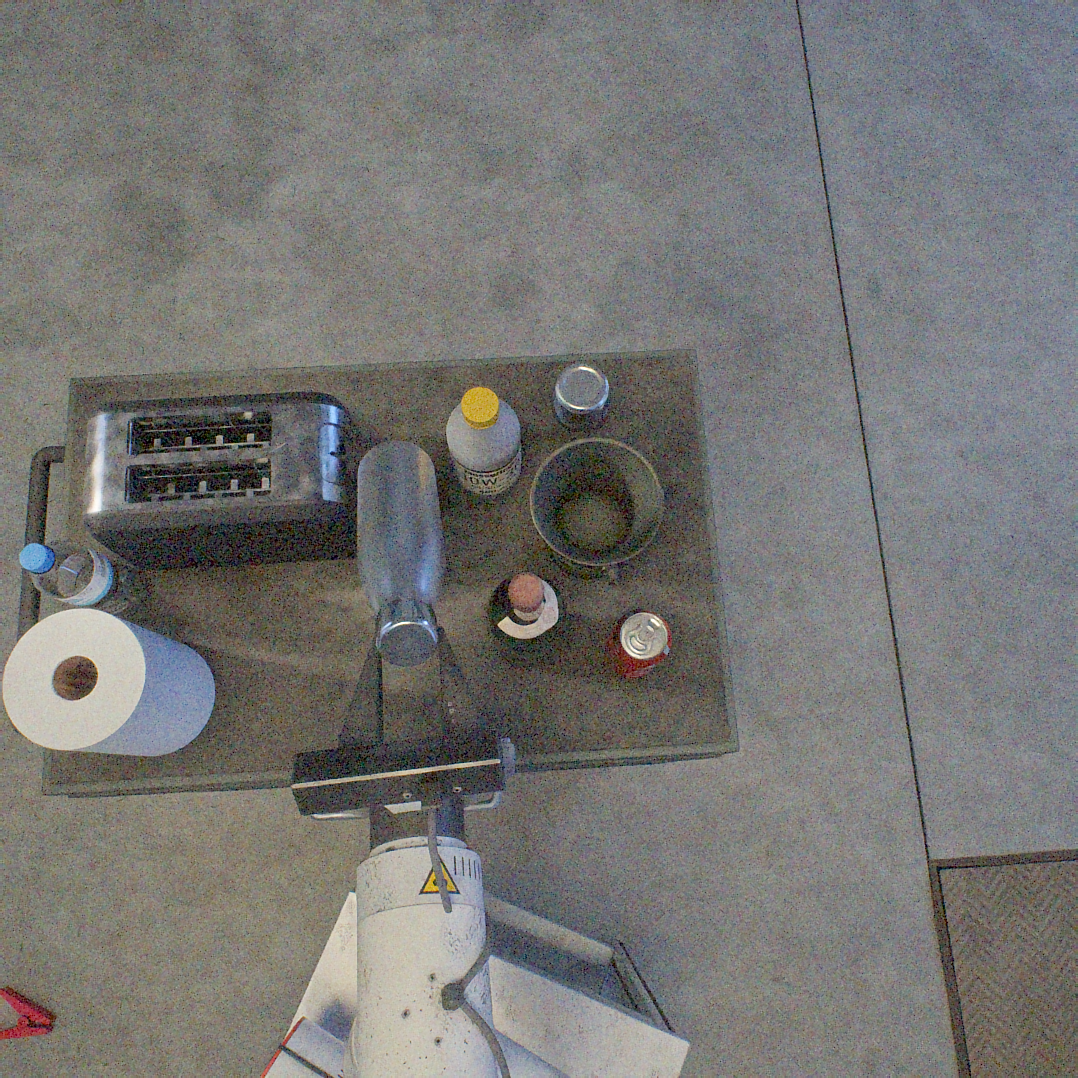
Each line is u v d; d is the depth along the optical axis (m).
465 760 0.565
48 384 2.026
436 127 2.208
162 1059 1.707
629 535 1.027
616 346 2.079
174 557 1.054
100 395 1.173
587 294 2.109
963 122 2.245
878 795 1.851
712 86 2.254
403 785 0.567
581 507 1.118
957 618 1.944
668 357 1.203
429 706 1.087
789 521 1.987
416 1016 0.532
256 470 1.008
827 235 2.160
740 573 1.957
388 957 0.553
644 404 1.186
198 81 2.224
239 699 1.084
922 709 1.895
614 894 1.795
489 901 1.656
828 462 2.022
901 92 2.262
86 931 1.757
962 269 2.146
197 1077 1.701
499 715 1.086
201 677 1.046
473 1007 0.547
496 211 2.156
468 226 2.145
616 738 1.083
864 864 1.819
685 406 1.187
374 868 0.586
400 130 2.204
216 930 1.763
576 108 2.230
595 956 1.638
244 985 1.740
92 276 2.092
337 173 2.171
